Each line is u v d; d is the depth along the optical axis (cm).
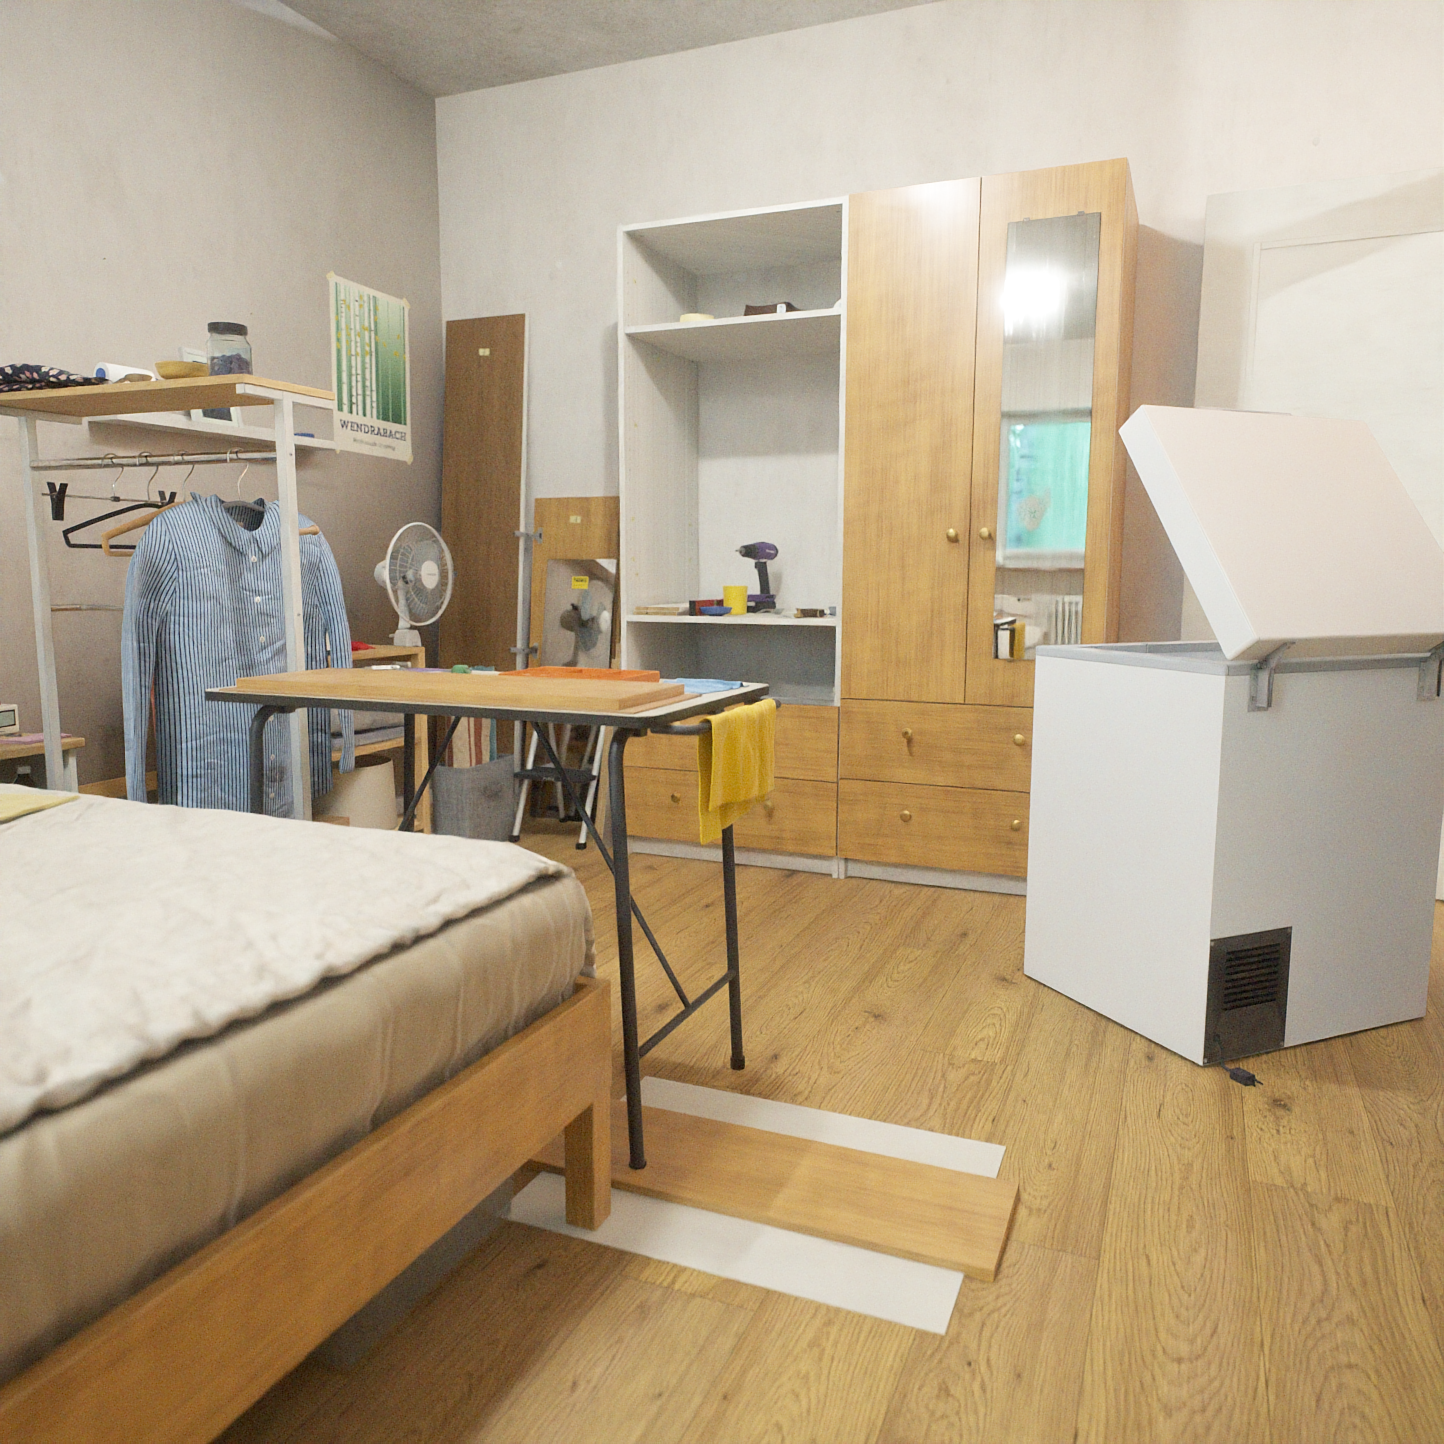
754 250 370.7
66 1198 83.1
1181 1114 198.3
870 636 332.7
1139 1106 201.2
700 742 173.1
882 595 329.8
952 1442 124.0
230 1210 101.7
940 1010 244.4
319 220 384.0
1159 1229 163.9
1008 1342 140.0
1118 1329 142.5
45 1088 86.7
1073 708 244.2
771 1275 152.4
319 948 115.7
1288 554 214.1
